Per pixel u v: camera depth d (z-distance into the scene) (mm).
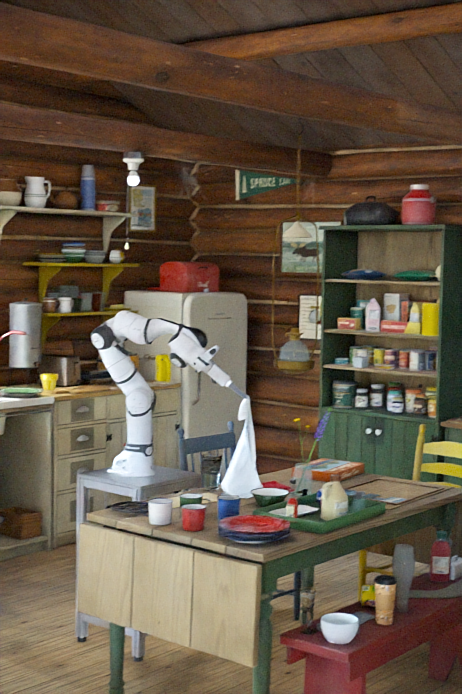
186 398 7271
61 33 3317
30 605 5457
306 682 3858
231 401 7610
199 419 7363
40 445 6470
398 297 6941
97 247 7466
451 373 6599
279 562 3833
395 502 4438
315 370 7563
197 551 3806
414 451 6622
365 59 6242
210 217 8103
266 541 3749
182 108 7502
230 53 6345
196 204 8202
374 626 3864
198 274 7499
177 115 7627
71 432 6553
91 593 4138
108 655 4789
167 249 8000
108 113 7484
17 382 7003
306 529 3975
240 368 7663
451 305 6547
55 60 3341
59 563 6218
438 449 5464
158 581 3917
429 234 6908
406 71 6236
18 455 6603
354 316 7069
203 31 6467
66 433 6523
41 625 5163
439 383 6494
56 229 7188
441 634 4554
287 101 4213
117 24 6681
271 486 4699
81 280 7378
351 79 6494
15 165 6889
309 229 7513
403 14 5616
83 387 6768
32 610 5381
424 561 4958
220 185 8075
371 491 4672
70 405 6533
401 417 6669
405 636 3906
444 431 6577
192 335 4612
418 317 6765
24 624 5173
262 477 4960
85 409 6591
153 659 4751
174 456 7267
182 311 7271
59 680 4495
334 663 3779
